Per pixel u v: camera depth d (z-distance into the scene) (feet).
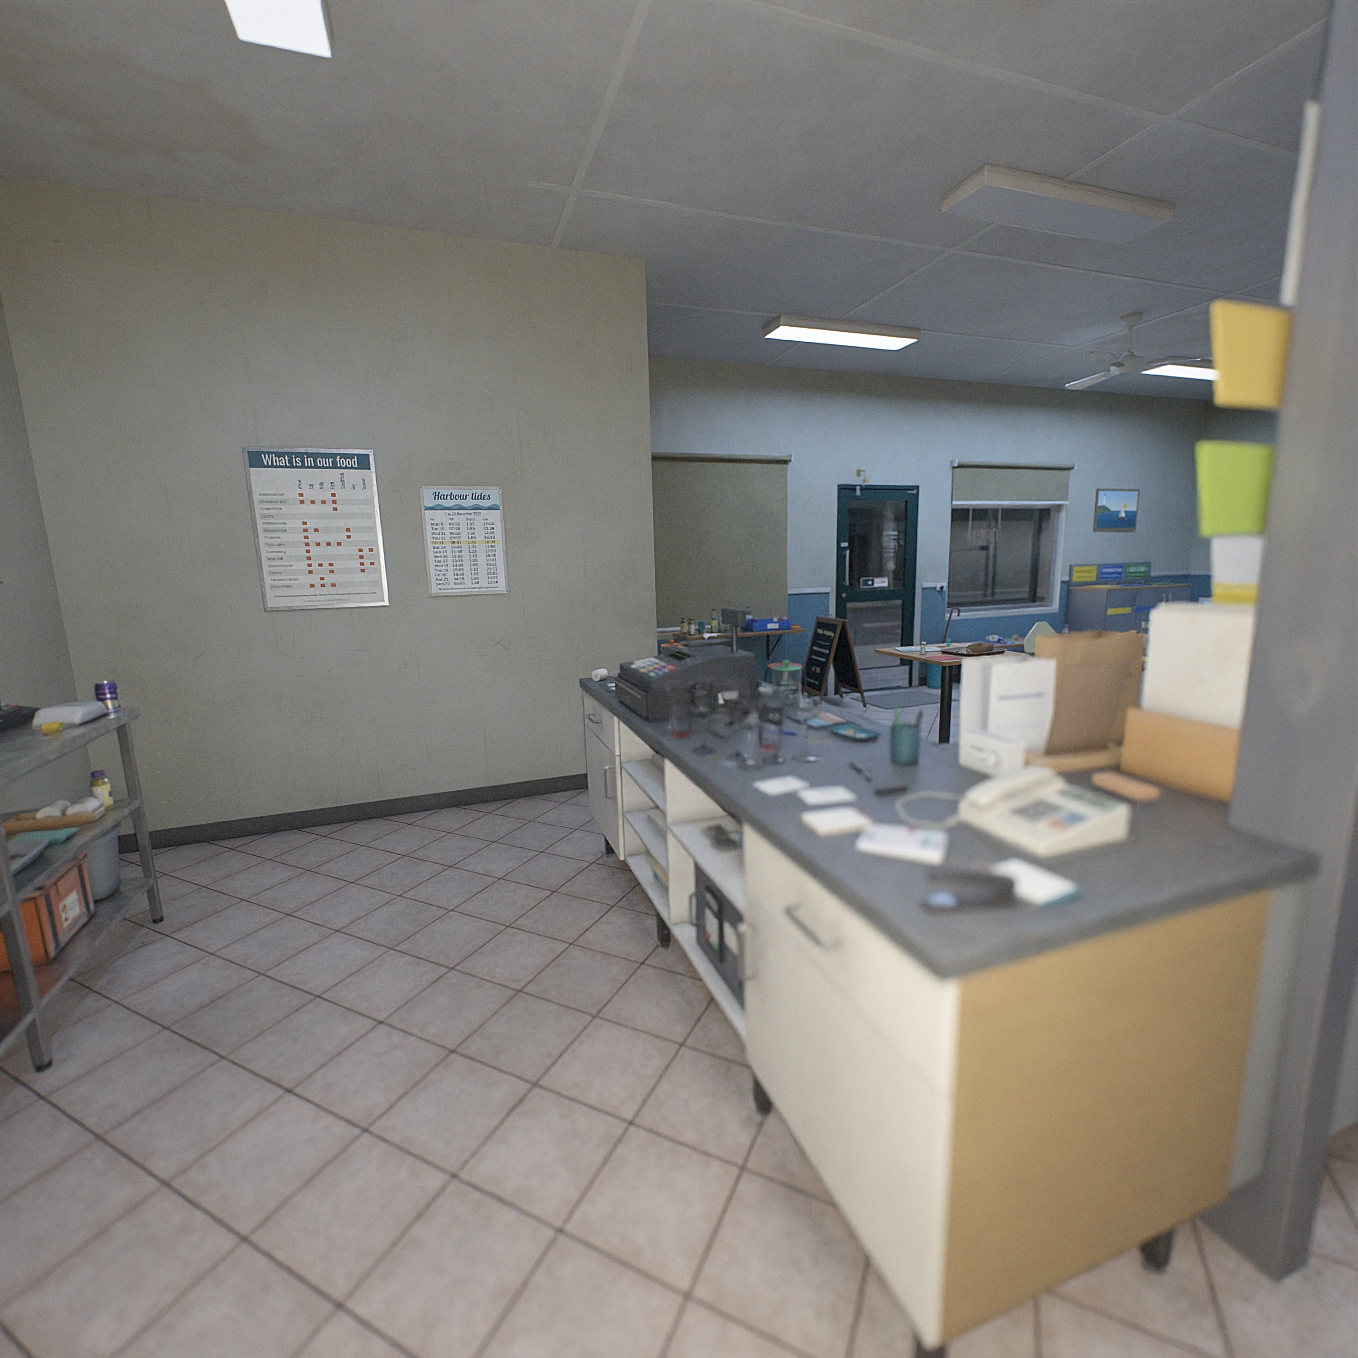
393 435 11.596
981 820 4.221
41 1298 4.323
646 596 13.609
